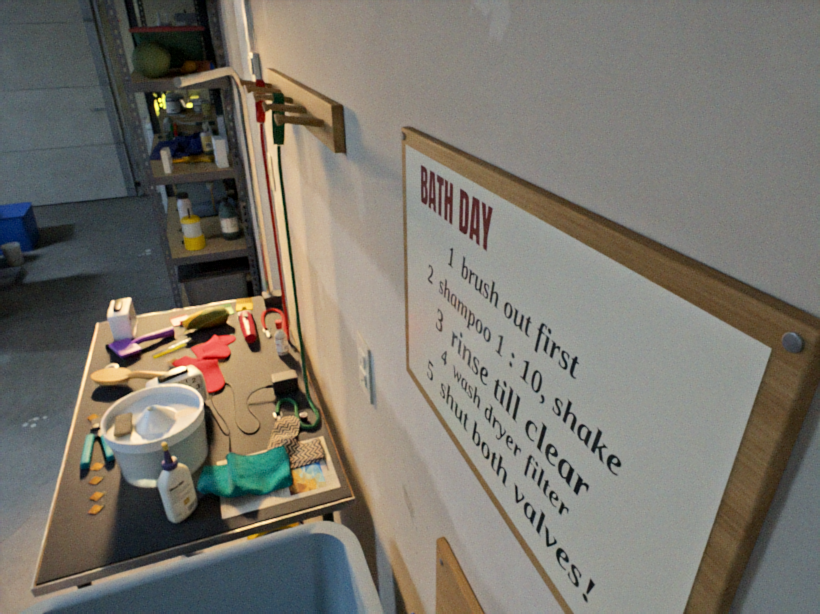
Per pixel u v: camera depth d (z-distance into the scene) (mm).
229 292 3234
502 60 393
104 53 5270
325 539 978
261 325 1788
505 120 403
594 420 343
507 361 440
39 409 2695
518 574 523
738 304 232
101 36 5123
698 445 266
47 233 4894
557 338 366
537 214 363
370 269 845
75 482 1199
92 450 1276
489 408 488
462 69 452
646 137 279
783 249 222
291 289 1905
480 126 440
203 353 1637
